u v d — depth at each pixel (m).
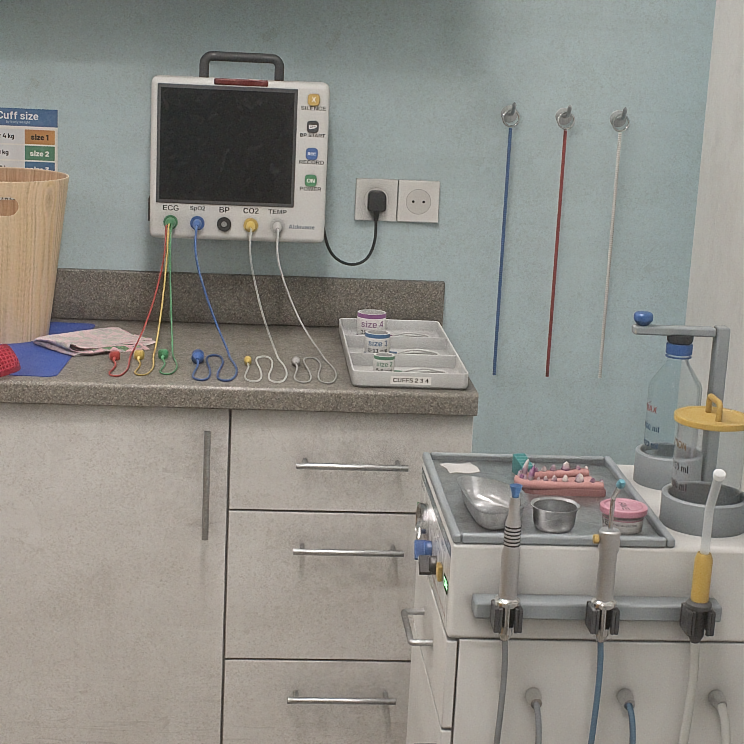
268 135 2.844
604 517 2.143
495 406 3.174
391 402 2.591
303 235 2.896
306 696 2.732
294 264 3.074
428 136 3.034
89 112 2.975
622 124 3.054
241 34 2.962
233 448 2.615
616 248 3.115
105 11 2.933
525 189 3.073
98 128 2.983
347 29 2.974
